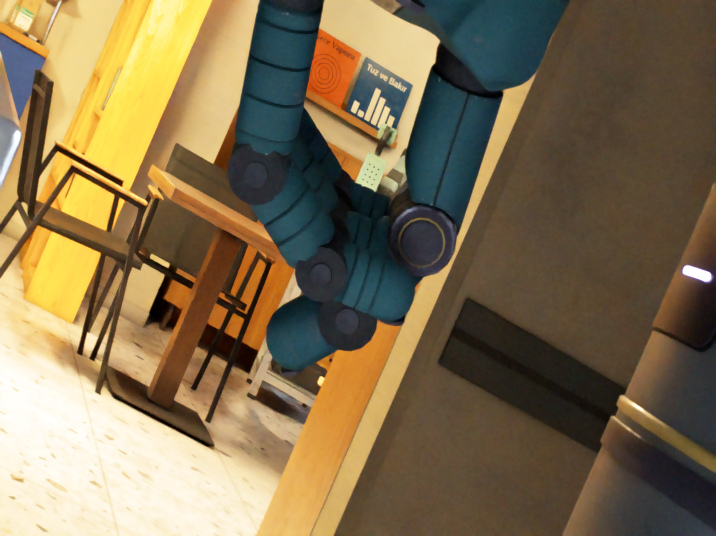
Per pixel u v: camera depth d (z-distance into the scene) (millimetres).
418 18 706
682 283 807
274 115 697
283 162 707
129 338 7205
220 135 7721
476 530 2847
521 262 2806
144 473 4896
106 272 7688
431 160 733
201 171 6798
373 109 8456
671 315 802
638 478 765
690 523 721
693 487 725
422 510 2822
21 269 7379
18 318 6180
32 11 7908
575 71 2786
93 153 6661
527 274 2811
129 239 6643
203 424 6083
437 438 2812
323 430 3166
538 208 2801
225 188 6820
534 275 2814
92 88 7632
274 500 3283
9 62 7765
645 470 759
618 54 2798
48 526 3838
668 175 2842
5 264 5495
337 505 2839
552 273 2820
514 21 682
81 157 6050
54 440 4668
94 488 4404
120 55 7112
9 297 6509
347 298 727
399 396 2788
